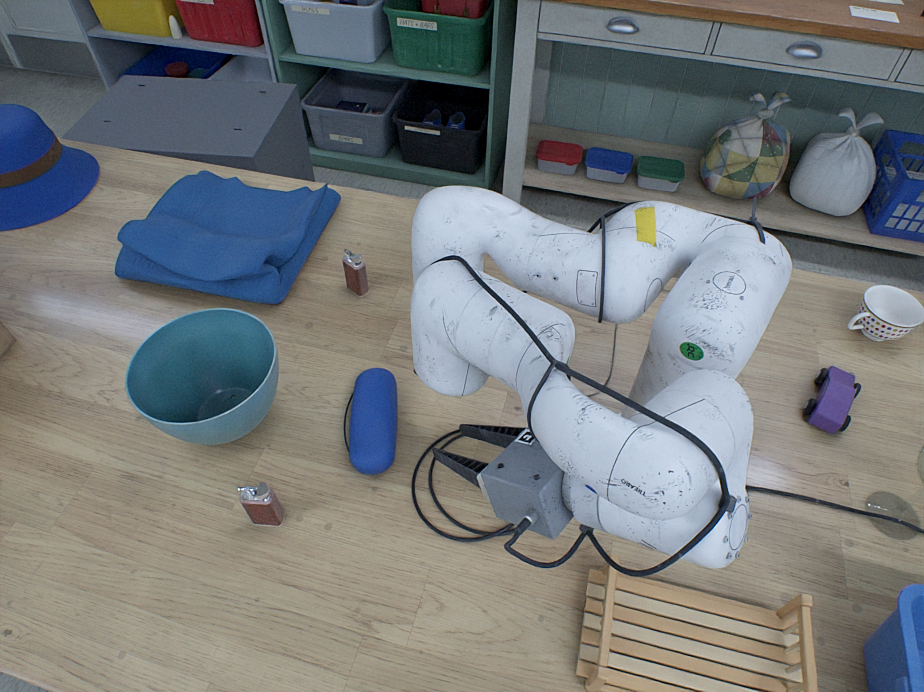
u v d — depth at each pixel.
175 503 0.746
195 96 1.585
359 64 2.298
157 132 1.468
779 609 0.638
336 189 1.171
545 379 0.463
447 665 0.631
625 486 0.418
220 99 1.574
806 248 2.382
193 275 0.946
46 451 0.791
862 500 0.755
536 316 0.522
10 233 1.081
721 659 0.608
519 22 1.893
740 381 0.877
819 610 0.668
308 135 2.726
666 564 0.455
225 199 1.126
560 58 2.498
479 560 0.704
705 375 0.473
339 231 1.089
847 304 0.981
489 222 0.661
